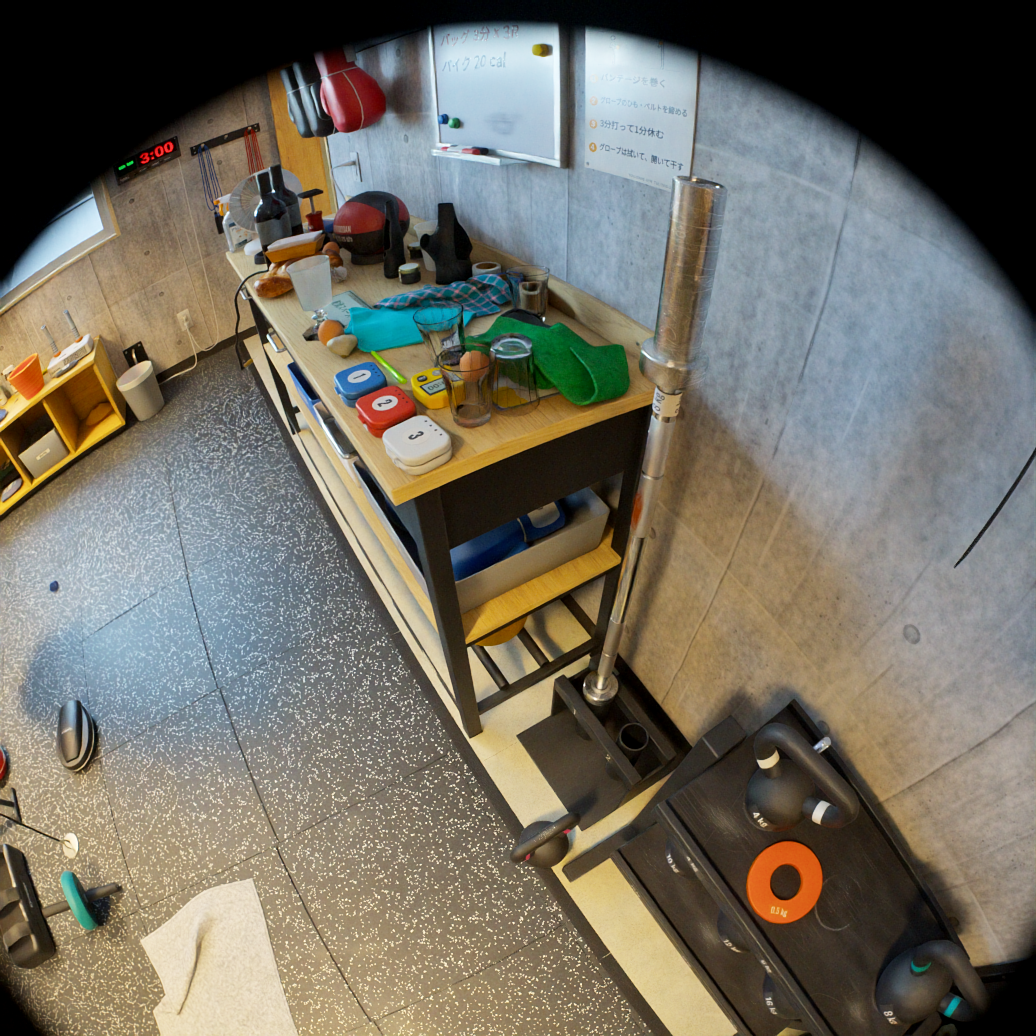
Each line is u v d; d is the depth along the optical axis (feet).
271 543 5.701
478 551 3.241
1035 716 1.321
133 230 5.359
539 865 3.791
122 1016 3.070
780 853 2.098
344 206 3.030
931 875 2.121
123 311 6.439
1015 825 1.498
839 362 1.581
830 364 1.624
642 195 1.837
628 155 1.705
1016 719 1.423
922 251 0.980
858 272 1.261
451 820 4.191
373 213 3.026
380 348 2.655
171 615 5.265
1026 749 1.393
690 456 2.677
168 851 3.980
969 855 1.817
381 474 2.140
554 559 3.430
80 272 5.273
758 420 2.130
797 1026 2.658
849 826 2.152
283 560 5.568
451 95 2.176
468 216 3.059
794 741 1.844
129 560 5.722
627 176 1.808
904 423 1.464
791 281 1.540
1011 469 1.121
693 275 1.327
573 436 2.503
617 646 3.298
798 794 1.982
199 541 5.790
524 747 4.465
